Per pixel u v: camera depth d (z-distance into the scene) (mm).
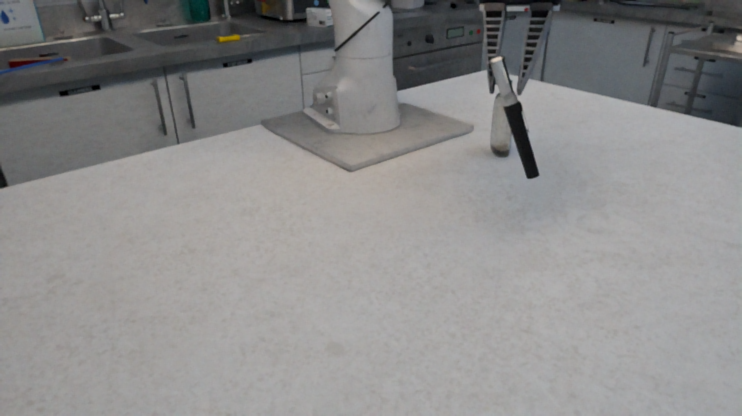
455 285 586
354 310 549
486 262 626
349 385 458
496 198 775
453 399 442
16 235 695
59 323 534
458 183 823
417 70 2220
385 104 990
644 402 436
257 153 946
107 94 1517
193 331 522
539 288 579
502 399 441
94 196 798
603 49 2547
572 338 507
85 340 512
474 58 2434
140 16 2026
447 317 537
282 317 540
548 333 513
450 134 996
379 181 833
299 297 570
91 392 452
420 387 455
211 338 513
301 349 498
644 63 2376
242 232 696
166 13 2085
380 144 943
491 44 684
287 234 690
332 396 447
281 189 812
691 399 437
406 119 1068
